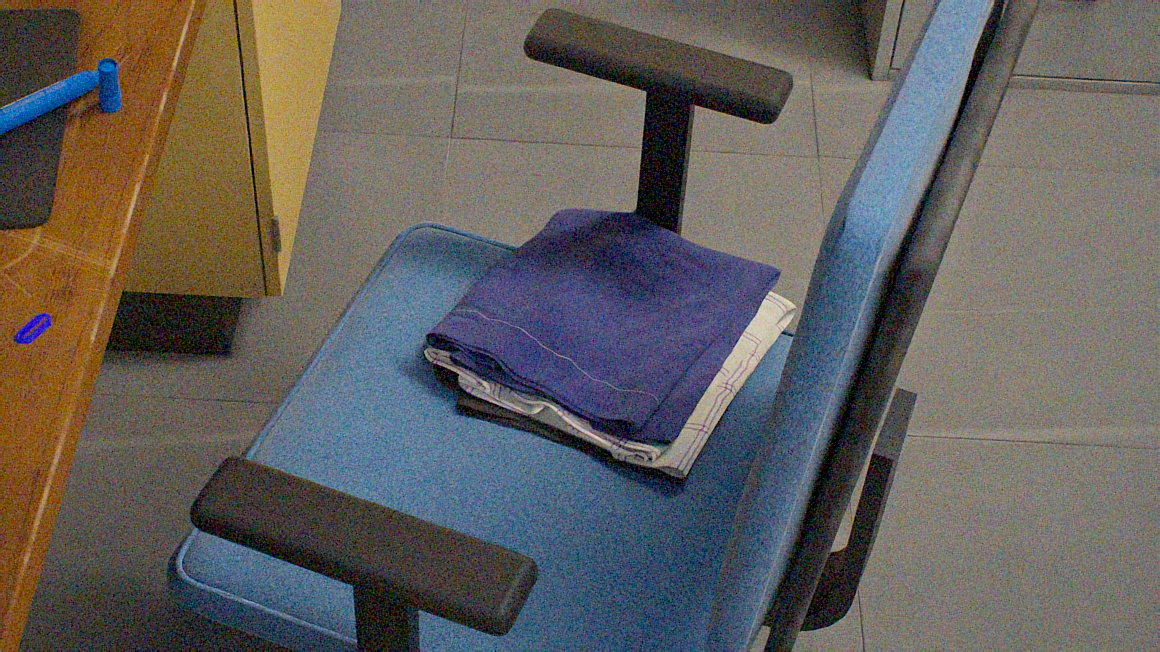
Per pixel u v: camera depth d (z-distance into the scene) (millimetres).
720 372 1562
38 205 1293
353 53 2645
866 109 2606
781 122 2578
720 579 1230
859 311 1005
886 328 1021
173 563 1448
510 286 1614
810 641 1968
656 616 1418
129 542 2019
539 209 2429
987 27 1242
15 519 1105
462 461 1513
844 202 1004
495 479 1500
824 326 1015
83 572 1989
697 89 1544
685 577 1445
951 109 1072
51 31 1433
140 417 2146
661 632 1409
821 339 1023
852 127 2576
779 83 1549
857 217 976
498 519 1470
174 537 2027
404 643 1255
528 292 1608
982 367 2261
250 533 1199
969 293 2352
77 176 1323
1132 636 1990
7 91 1380
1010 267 2390
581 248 1664
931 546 2064
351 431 1530
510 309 1585
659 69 1555
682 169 1636
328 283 2314
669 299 1631
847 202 1001
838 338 1018
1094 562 2058
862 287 988
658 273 1656
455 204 2429
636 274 1650
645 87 1561
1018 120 2603
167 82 1402
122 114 1373
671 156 1630
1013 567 2048
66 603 1959
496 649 1388
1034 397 2230
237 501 1212
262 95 1942
